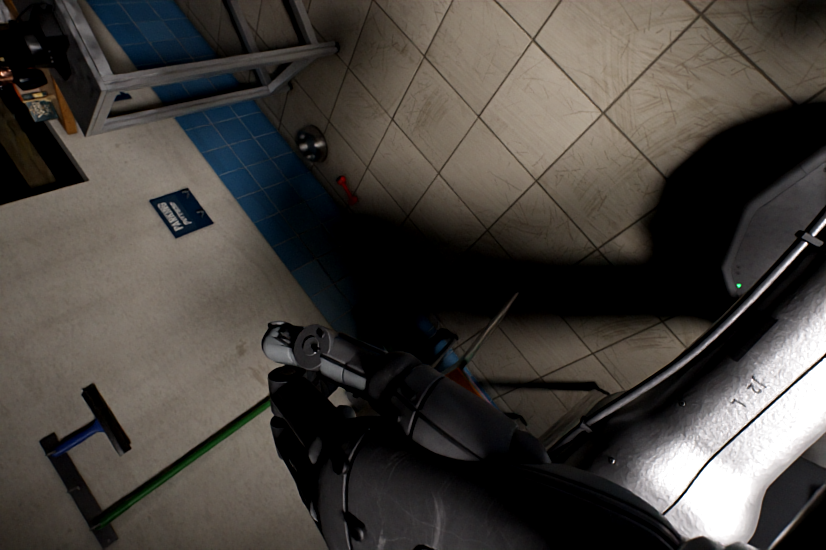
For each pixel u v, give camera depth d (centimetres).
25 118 205.4
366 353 18.8
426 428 15.1
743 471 27.2
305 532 161.1
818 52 94.5
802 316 24.8
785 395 25.7
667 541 11.7
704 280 129.4
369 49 178.4
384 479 14.6
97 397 151.0
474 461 14.1
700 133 114.9
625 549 11.4
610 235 143.0
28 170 194.5
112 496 144.2
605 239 144.7
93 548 136.4
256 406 175.0
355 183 221.3
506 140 153.9
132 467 149.9
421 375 16.8
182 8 262.2
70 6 128.3
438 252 201.5
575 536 11.8
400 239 216.0
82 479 142.4
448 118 166.5
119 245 183.5
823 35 93.0
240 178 223.0
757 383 26.2
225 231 206.1
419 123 177.1
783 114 102.4
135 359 165.8
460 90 157.9
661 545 11.5
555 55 131.0
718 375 27.4
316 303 206.6
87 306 167.9
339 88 199.9
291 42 208.9
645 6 111.4
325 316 205.3
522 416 210.3
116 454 149.9
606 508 12.2
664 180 125.3
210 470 158.5
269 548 154.4
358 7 173.1
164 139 216.6
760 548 33.3
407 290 229.7
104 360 161.6
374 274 227.8
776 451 26.4
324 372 19.0
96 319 167.0
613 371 164.4
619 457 29.8
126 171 200.5
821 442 62.4
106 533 138.5
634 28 114.9
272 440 171.4
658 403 29.9
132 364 164.6
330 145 222.0
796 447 26.2
